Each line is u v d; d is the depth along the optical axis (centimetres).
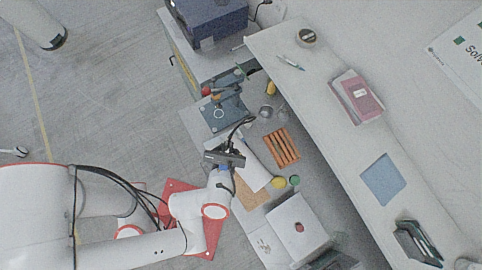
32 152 187.2
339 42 75.3
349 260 72.2
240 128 106.5
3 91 204.8
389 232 63.2
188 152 190.4
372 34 60.8
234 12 99.0
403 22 50.4
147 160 187.8
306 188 99.3
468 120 47.8
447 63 45.8
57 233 34.7
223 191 62.3
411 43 51.3
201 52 110.9
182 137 193.9
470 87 44.2
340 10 66.7
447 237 62.8
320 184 99.8
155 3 237.5
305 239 84.1
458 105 48.2
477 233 59.6
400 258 61.0
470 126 48.0
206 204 58.9
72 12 235.3
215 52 110.9
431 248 57.4
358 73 74.8
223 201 59.9
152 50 218.5
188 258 167.0
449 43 43.7
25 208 32.0
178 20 105.5
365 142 71.2
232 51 111.2
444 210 65.1
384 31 56.6
